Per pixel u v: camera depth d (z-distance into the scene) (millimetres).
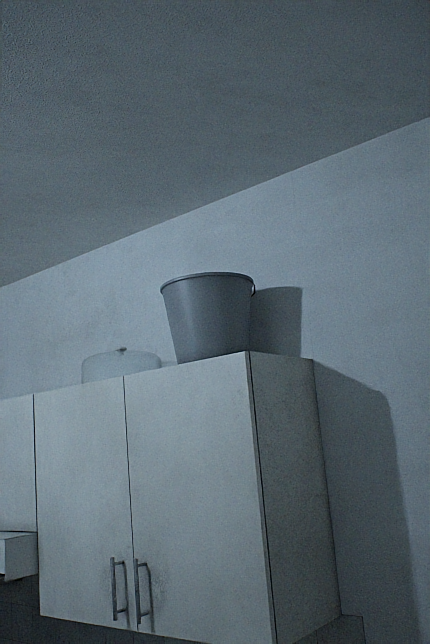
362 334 1714
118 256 2397
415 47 1353
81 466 1871
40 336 2661
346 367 1734
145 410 1726
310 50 1335
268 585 1422
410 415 1603
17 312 2792
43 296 2680
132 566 1691
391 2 1203
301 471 1632
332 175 1832
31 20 1169
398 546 1584
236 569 1475
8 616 2578
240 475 1498
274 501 1505
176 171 1861
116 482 1767
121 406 1789
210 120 1588
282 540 1500
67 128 1566
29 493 2020
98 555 1781
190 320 1742
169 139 1667
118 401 1799
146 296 2274
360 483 1669
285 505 1540
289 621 1457
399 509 1593
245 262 2001
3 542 1882
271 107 1551
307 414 1716
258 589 1430
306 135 1709
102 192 1963
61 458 1935
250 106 1538
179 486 1616
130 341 2301
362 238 1747
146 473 1696
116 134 1617
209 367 1597
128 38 1246
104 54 1289
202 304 1733
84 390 1901
